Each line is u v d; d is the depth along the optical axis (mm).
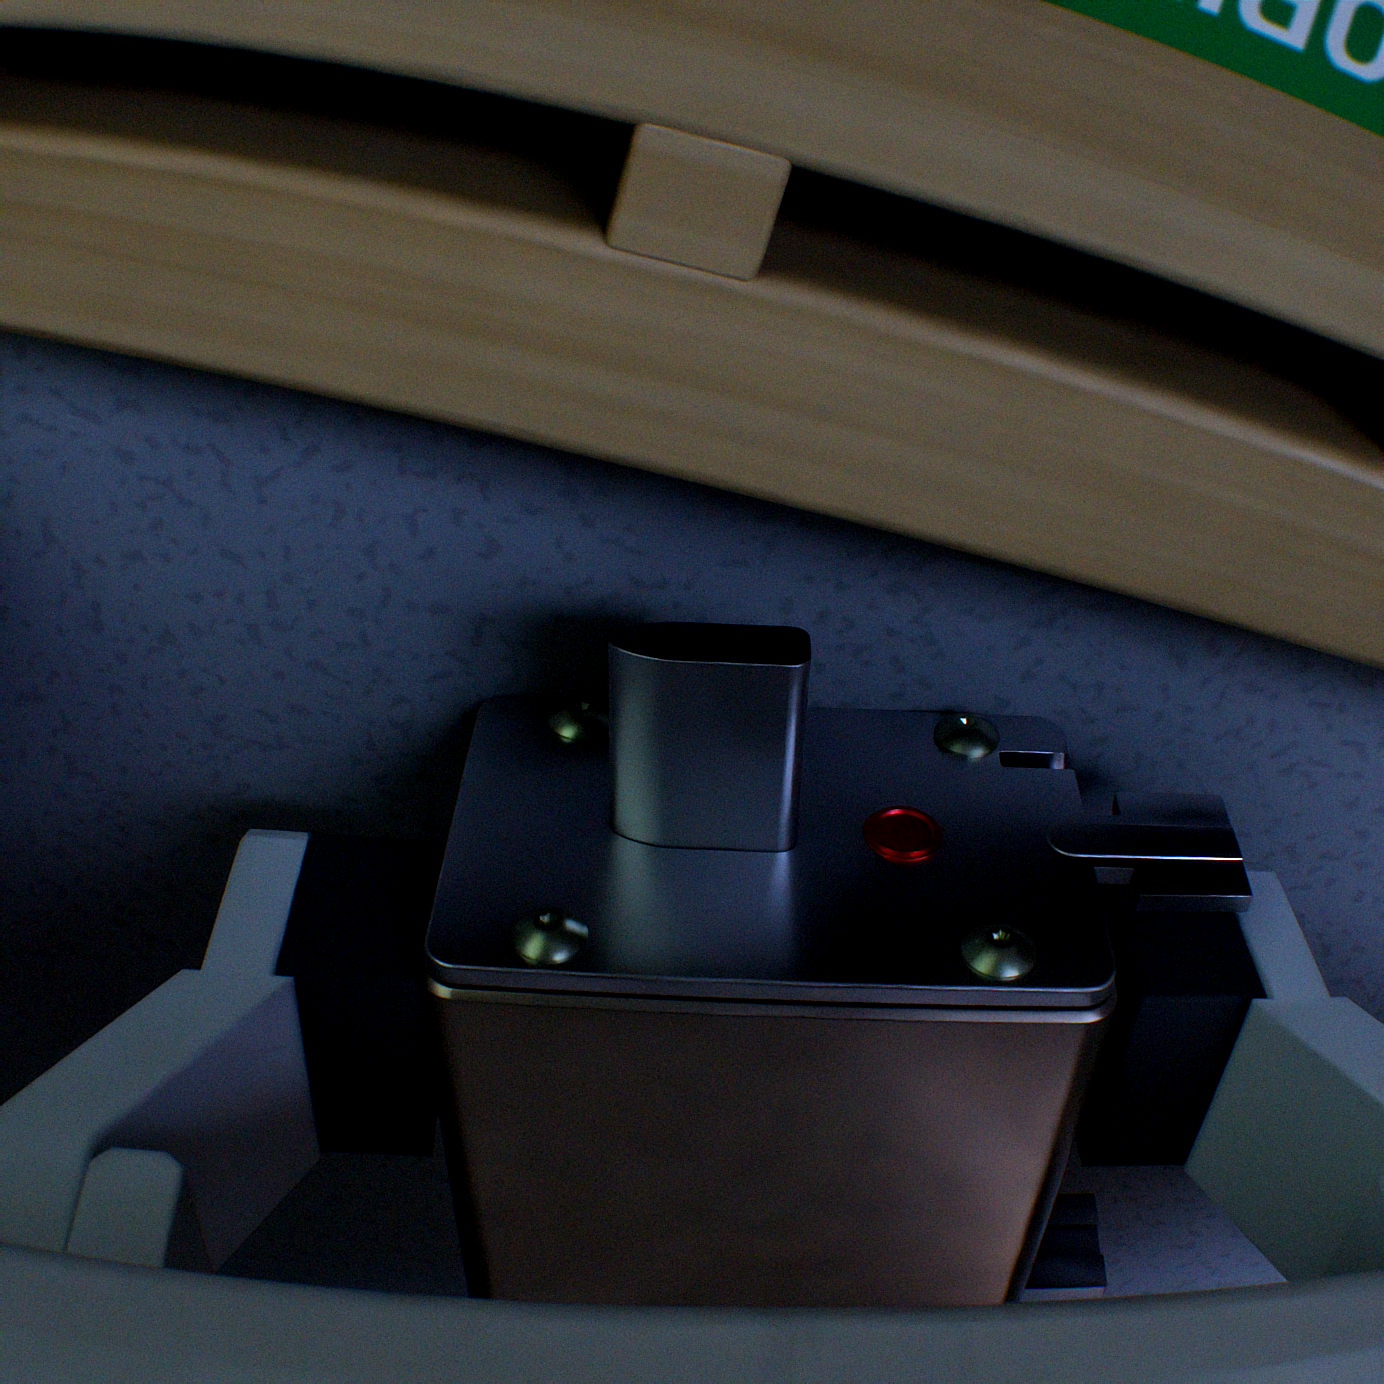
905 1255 116
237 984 99
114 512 114
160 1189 83
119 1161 84
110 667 122
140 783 129
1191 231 76
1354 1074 97
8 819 132
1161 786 126
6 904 139
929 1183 110
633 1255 117
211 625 119
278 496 113
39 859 135
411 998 102
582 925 102
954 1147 108
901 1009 100
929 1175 110
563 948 100
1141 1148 113
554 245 79
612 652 101
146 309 81
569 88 73
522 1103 106
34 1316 66
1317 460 84
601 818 111
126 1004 146
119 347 82
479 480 111
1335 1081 98
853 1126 106
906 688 121
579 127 90
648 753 104
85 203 77
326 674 122
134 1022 95
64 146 75
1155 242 77
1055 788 115
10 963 143
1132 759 124
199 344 82
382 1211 163
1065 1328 72
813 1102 105
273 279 80
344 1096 107
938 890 106
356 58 73
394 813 130
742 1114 106
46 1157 84
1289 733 122
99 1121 87
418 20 71
